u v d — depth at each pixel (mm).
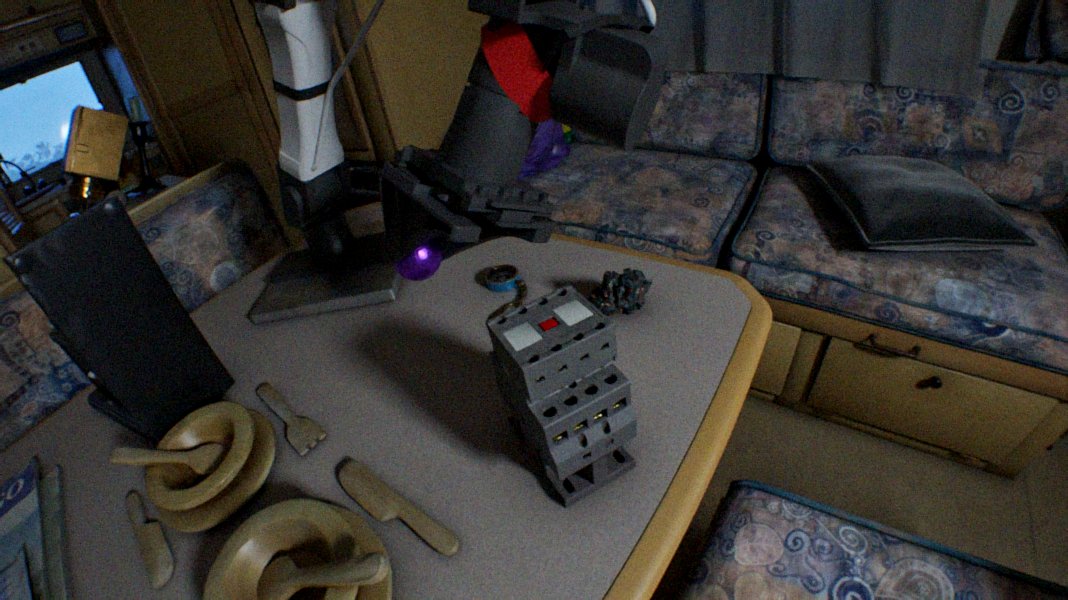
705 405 313
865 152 958
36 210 1375
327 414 373
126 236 309
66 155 742
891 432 859
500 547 254
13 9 1217
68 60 1640
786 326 895
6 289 619
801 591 380
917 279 685
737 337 361
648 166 1275
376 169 1421
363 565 203
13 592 221
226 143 1714
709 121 1199
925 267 693
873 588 355
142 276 326
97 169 787
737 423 1039
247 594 221
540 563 241
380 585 230
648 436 302
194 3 1351
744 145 1168
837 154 1009
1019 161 723
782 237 869
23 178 1619
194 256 857
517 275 481
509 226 285
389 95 1302
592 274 477
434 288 509
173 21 1375
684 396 324
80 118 728
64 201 1464
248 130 1694
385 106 1300
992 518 653
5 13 1198
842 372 856
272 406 382
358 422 360
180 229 818
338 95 1399
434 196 293
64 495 320
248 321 529
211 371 400
